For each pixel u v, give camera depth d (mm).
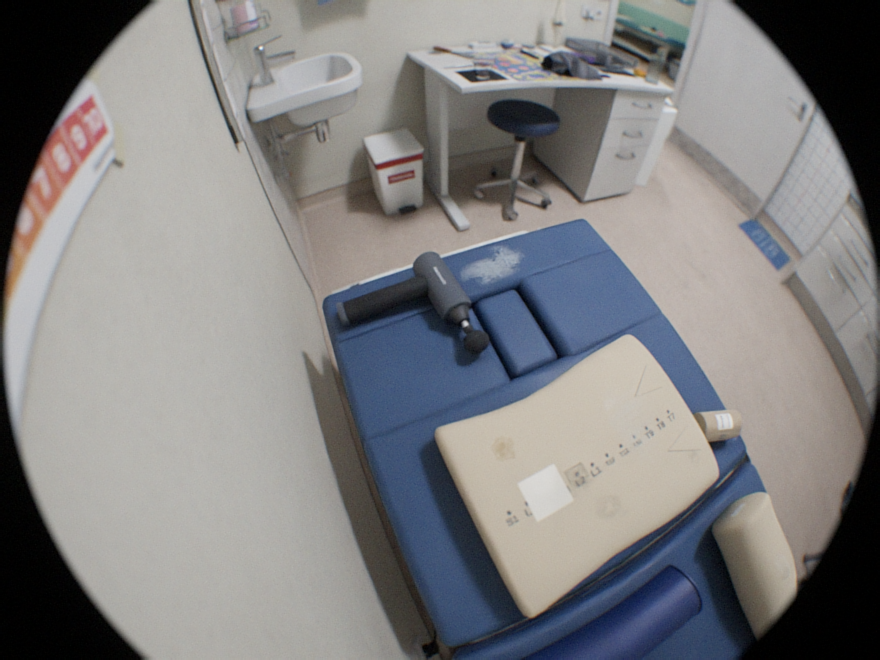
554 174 1925
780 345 1300
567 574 377
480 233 1652
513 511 421
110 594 80
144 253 235
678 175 2041
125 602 86
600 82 1101
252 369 446
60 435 97
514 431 484
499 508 423
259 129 1003
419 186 1644
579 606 399
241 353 424
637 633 319
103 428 137
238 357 409
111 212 185
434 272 641
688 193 1925
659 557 422
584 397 507
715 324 1372
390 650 427
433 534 467
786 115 1142
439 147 1495
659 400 496
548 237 775
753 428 1095
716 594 363
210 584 169
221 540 213
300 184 1647
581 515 415
